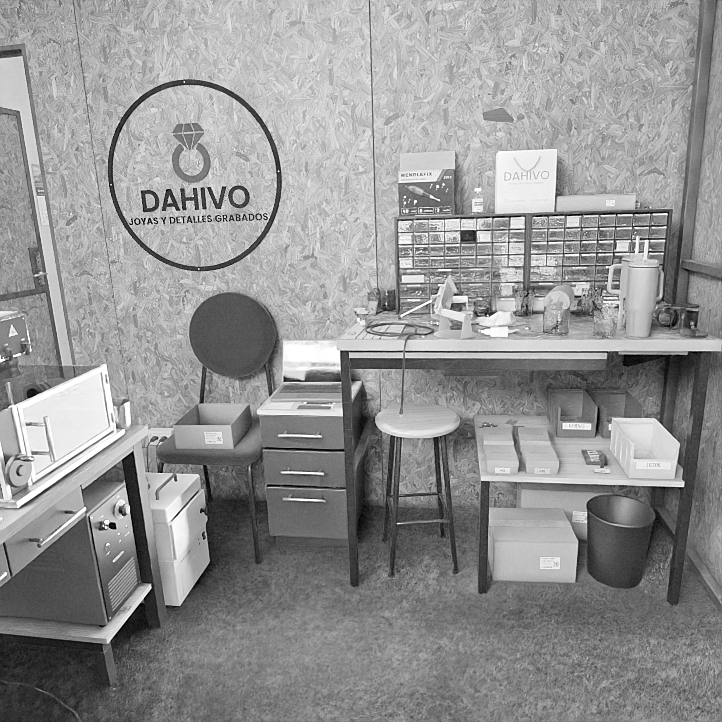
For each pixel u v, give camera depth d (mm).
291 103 2259
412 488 2614
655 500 2418
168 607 2013
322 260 2404
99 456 1558
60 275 2600
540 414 2436
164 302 2559
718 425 1927
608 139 2125
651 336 1729
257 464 2702
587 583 2061
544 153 2056
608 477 1860
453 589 2048
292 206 2364
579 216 2057
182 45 2262
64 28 2313
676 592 1911
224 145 2340
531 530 2105
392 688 1634
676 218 2160
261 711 1573
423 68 2156
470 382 2445
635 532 1942
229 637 1851
